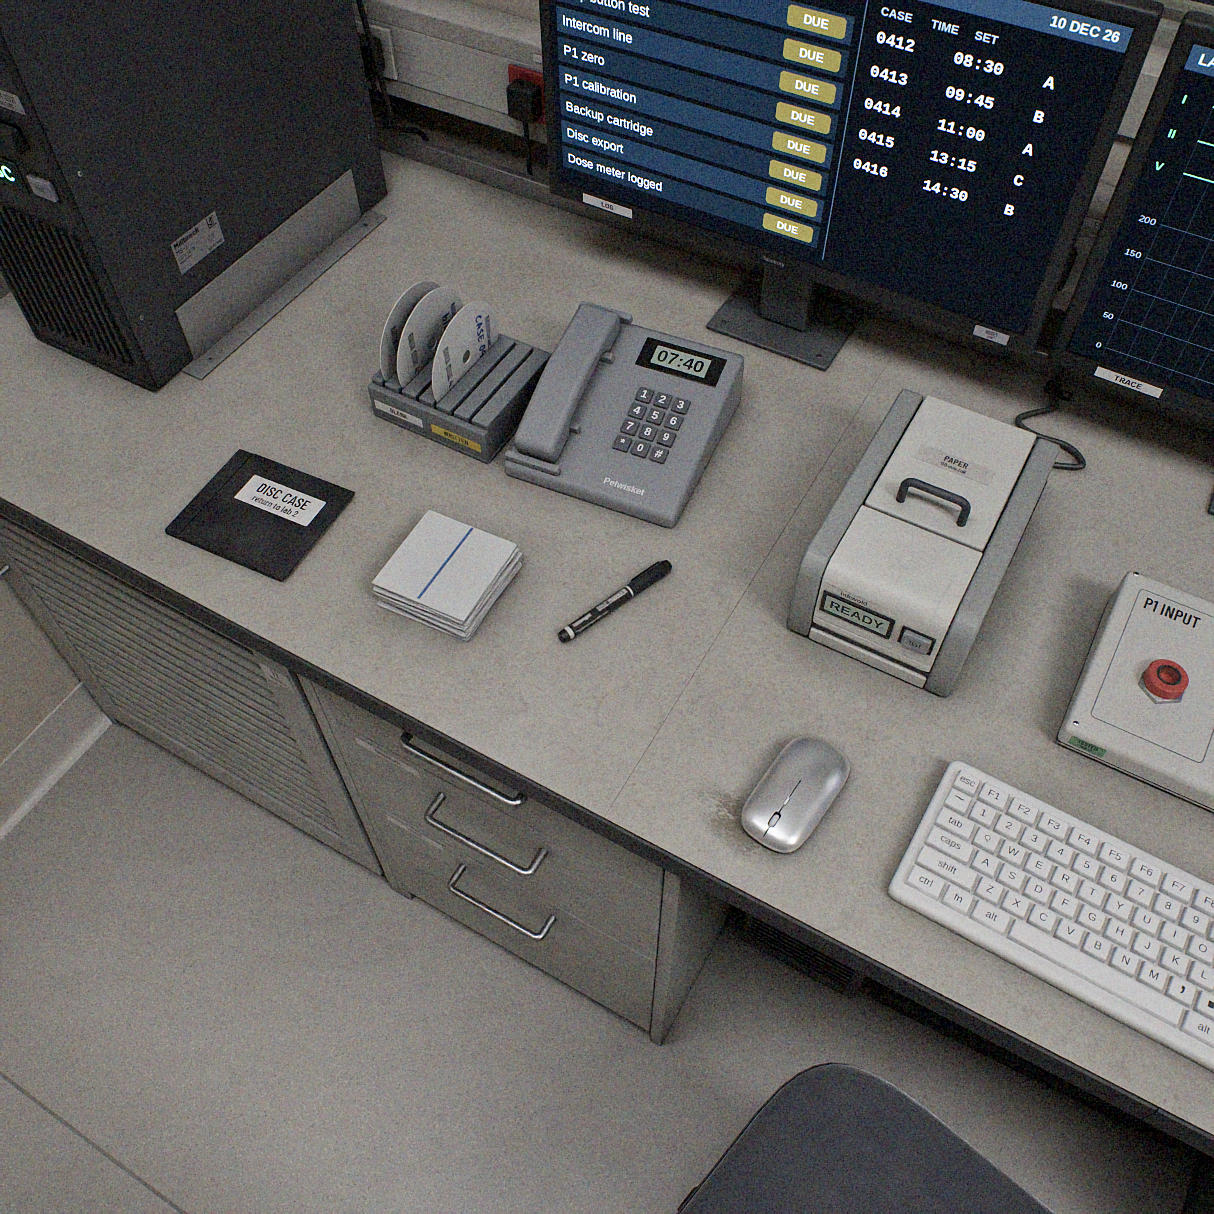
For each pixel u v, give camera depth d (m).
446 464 1.152
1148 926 0.833
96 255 1.072
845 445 1.165
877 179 1.016
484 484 1.135
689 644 1.016
